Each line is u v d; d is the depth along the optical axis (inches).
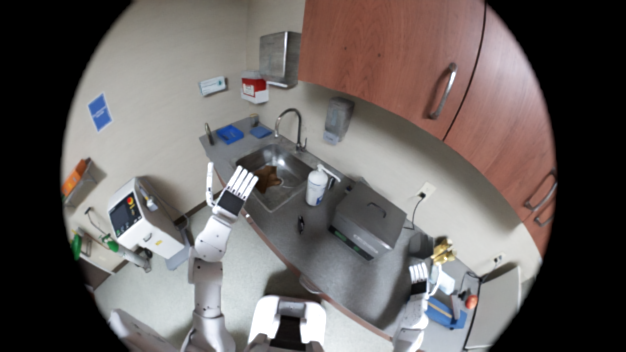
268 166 45.07
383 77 10.79
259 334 10.62
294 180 43.39
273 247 39.17
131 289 18.88
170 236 34.70
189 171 47.91
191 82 31.11
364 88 12.78
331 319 36.21
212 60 31.73
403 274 19.98
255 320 25.05
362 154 30.88
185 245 42.83
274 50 25.07
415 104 10.06
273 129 50.43
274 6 20.99
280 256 40.23
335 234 24.20
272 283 44.63
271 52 25.91
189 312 27.29
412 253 21.85
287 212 28.18
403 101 10.76
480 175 13.34
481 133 6.23
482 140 6.36
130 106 17.50
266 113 48.54
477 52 3.08
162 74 21.53
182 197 49.71
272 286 43.79
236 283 41.92
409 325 9.29
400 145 23.62
